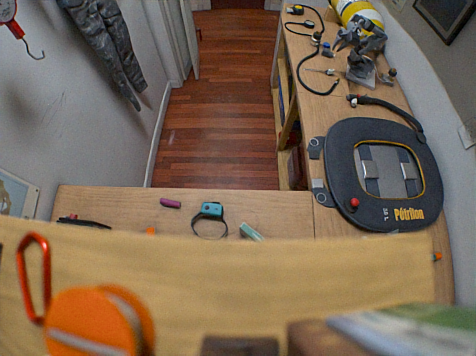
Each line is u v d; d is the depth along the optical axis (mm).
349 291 157
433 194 597
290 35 960
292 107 1125
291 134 1603
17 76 438
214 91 1922
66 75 658
